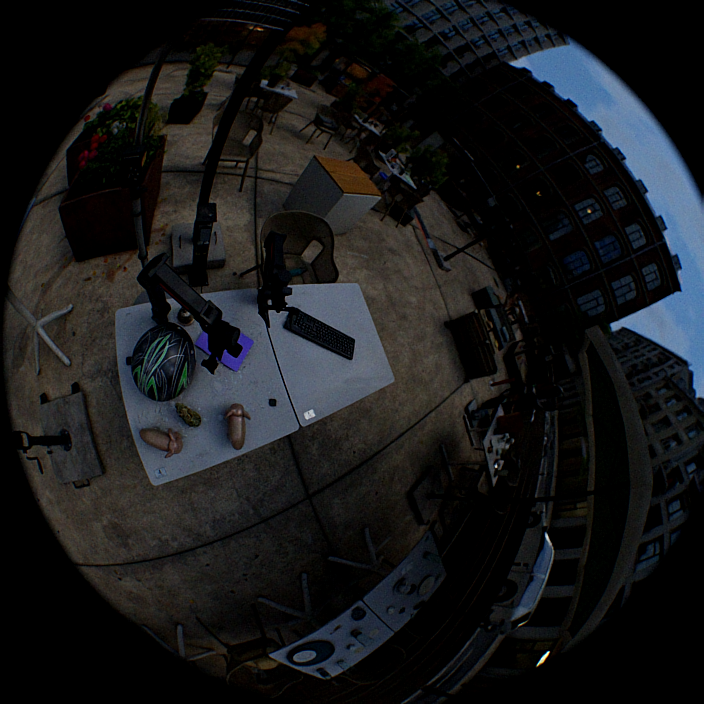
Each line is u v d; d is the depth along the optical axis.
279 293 0.755
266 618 0.709
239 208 1.847
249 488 1.248
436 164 4.079
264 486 1.325
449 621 0.902
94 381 0.677
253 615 0.670
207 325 0.544
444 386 3.298
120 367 0.501
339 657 0.375
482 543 1.919
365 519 1.734
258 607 0.750
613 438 1.233
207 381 0.762
